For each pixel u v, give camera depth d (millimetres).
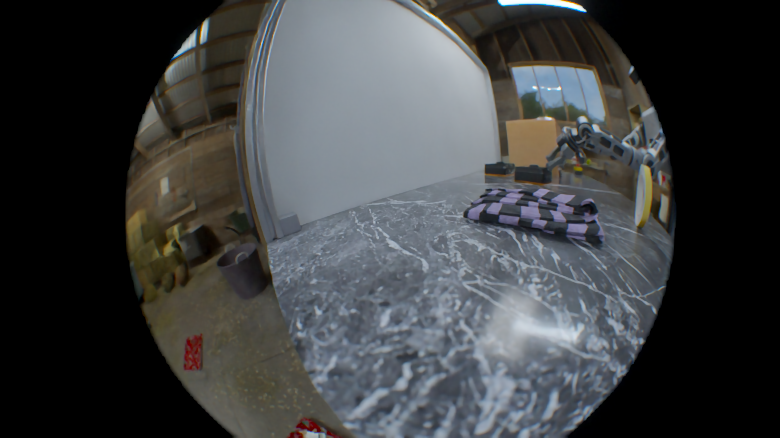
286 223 286
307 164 333
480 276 134
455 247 189
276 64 211
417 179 599
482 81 1058
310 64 269
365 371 66
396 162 519
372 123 434
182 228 1414
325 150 357
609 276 65
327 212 385
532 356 52
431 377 60
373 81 406
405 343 85
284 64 225
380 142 465
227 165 2264
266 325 817
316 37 245
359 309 116
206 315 651
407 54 471
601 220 157
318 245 234
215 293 986
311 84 290
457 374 59
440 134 670
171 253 864
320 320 104
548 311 76
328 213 388
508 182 566
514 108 2232
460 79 773
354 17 283
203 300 808
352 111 384
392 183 519
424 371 65
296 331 91
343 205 414
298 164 318
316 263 186
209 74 720
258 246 2239
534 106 9179
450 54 682
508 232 201
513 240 179
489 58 2137
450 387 52
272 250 227
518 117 2249
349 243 232
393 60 436
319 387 52
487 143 1135
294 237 275
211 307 776
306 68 266
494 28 1571
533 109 9846
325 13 218
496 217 225
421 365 69
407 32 445
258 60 160
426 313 107
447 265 159
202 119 1452
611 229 122
